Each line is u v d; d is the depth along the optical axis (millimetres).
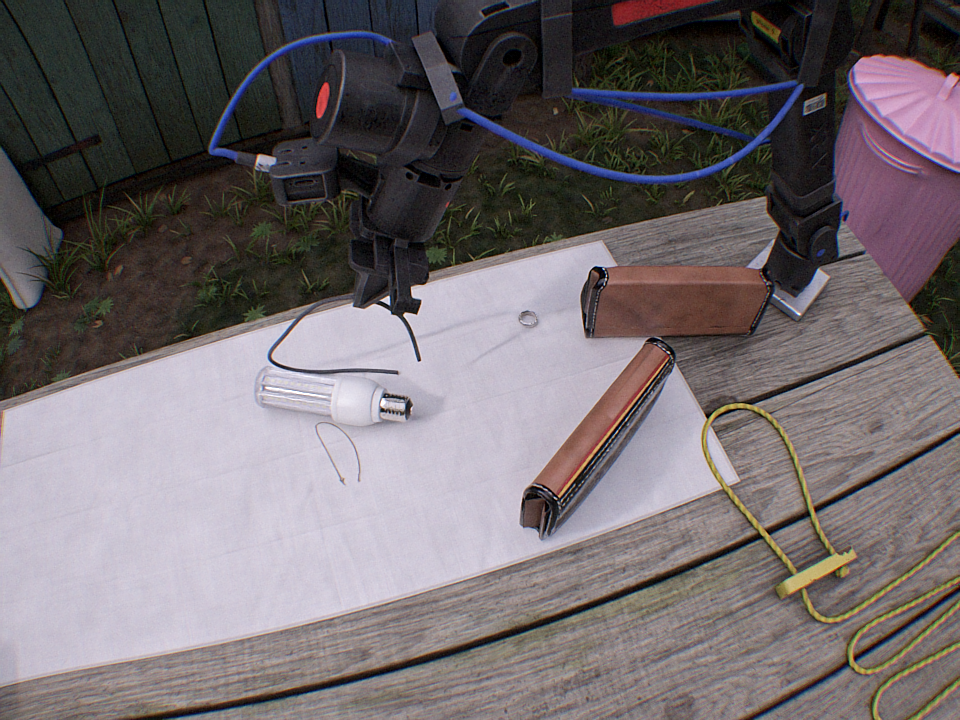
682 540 572
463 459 620
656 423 640
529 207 1888
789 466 612
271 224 1867
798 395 659
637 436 632
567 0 339
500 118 423
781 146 550
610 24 368
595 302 641
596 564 562
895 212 1338
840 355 688
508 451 625
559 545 571
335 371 673
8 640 494
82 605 522
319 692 495
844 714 466
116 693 478
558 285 742
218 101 1782
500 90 375
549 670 509
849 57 2580
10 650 489
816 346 695
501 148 2011
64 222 1931
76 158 1710
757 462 615
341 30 1745
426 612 538
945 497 581
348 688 498
